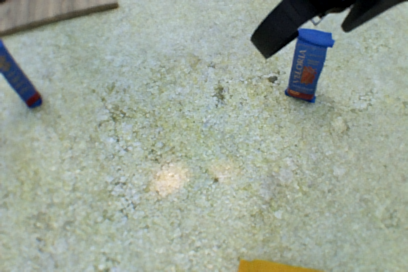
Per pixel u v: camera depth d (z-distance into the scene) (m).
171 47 0.475
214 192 0.362
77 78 0.440
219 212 0.350
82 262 0.309
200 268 0.317
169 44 0.478
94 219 0.338
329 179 0.373
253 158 0.385
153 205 0.351
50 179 0.360
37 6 0.499
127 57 0.463
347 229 0.342
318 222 0.346
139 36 0.485
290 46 0.482
